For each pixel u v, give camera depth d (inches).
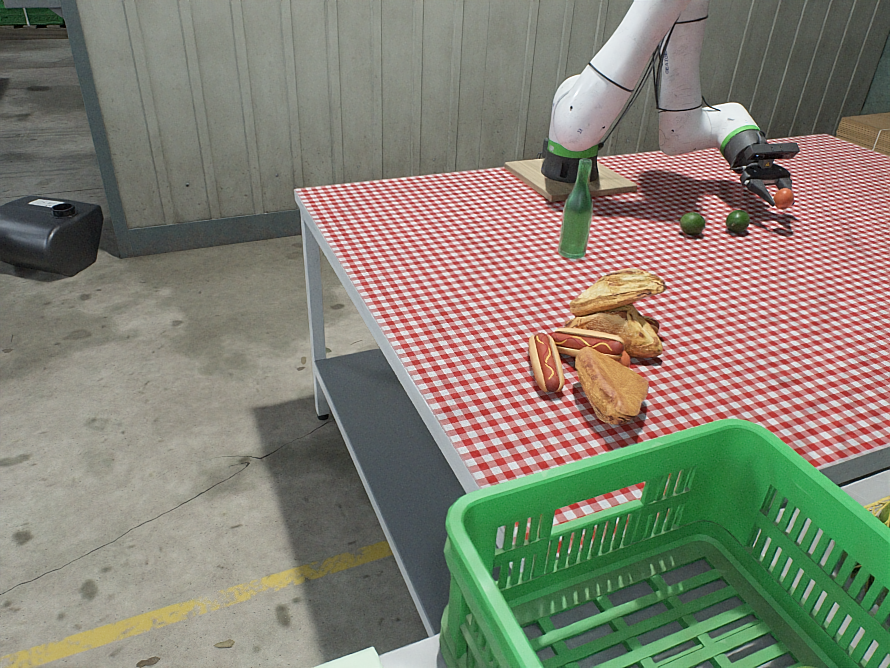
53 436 79.32
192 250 120.82
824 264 59.28
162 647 58.04
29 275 110.93
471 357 45.16
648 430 39.63
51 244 105.57
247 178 118.92
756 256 60.08
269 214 123.47
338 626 60.36
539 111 134.97
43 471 74.61
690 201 70.63
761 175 64.60
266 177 120.15
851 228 66.30
